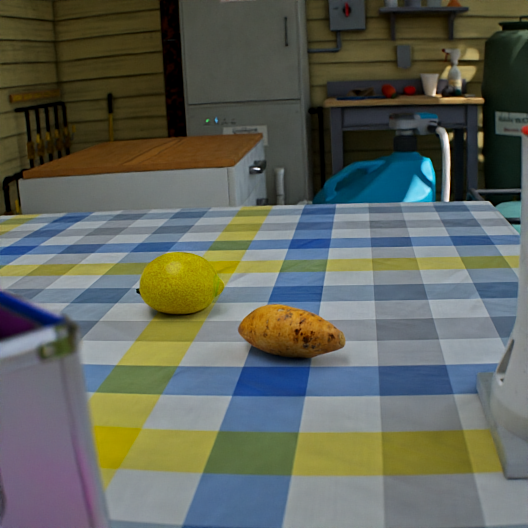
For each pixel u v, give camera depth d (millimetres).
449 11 3338
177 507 454
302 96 3146
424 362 663
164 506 456
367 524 425
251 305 854
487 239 1101
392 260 1013
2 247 1228
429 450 508
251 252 1099
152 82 3746
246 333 699
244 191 2081
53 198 1965
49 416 278
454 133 3559
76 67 3768
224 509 451
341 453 513
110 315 843
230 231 1248
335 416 571
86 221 1409
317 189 3795
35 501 277
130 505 457
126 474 497
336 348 666
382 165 2664
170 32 3537
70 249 1183
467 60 3535
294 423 563
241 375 660
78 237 1270
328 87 3619
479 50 3508
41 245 1225
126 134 3832
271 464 504
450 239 1113
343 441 531
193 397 619
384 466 491
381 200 2525
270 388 629
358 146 3710
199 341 749
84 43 3729
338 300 855
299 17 3060
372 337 734
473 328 739
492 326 740
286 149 3216
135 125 3818
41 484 279
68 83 3799
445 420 550
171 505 457
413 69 3577
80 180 1944
